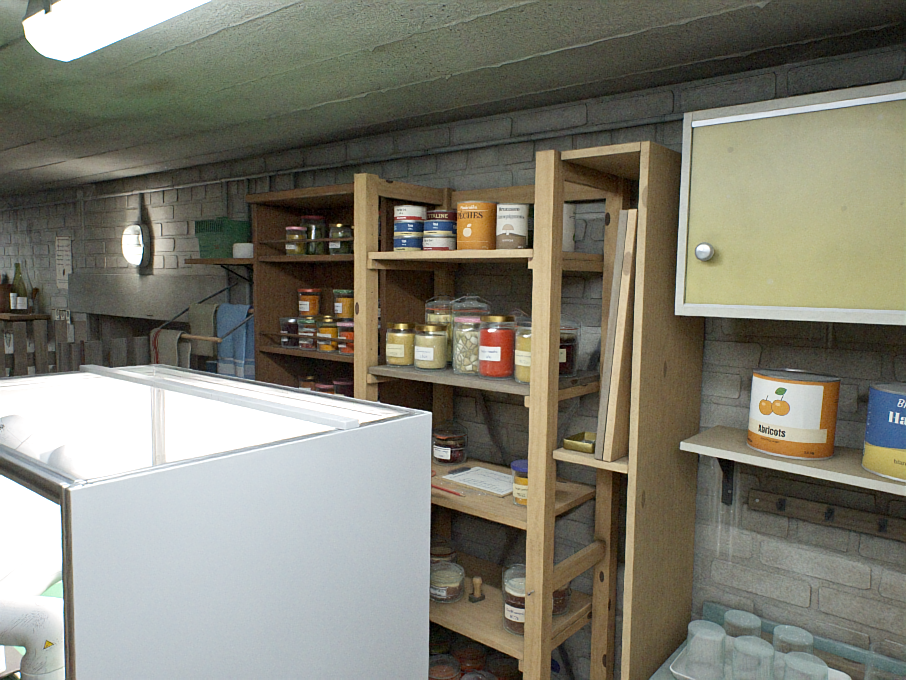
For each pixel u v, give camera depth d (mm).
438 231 1706
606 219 1691
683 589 1608
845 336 1432
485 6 1178
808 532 1501
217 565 1044
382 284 1911
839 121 1136
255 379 2318
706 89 1581
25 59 1524
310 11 1214
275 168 2603
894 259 1099
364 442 1264
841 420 1446
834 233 1150
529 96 1754
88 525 893
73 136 2370
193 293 3006
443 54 1435
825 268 1161
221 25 1289
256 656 1111
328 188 1984
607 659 1771
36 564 1299
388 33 1314
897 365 1377
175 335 2399
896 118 1087
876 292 1117
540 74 1568
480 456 2060
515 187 1879
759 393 1342
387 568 1335
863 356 1415
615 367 1366
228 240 2562
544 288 1440
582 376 1680
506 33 1309
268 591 1120
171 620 992
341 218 2351
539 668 1507
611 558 1750
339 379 2305
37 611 1158
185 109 1950
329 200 2125
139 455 2088
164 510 972
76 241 3733
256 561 1098
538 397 1466
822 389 1281
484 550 2070
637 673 1426
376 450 1289
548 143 1851
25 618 1151
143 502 948
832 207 1150
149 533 958
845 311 1143
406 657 1396
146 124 2153
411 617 1400
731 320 1575
